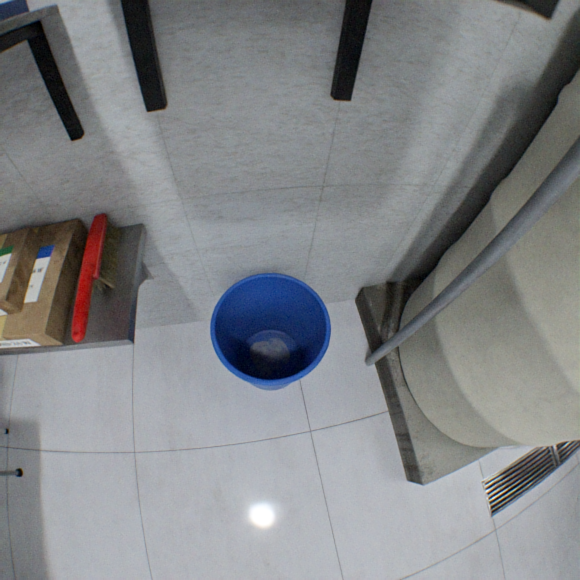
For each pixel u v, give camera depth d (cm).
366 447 81.3
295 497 71.8
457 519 67.0
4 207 37.7
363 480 75.5
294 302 80.8
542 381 35.5
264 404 87.1
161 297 80.8
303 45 30.3
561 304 30.2
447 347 58.9
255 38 28.5
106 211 47.9
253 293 77.9
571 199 26.9
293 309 84.1
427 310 57.2
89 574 47.9
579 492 66.0
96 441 73.1
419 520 67.8
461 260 58.5
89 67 25.2
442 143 49.1
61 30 19.5
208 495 69.8
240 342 92.7
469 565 57.1
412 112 42.2
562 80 33.8
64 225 45.1
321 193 57.4
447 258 69.7
